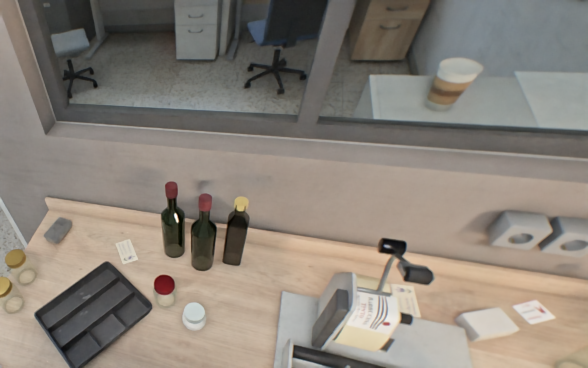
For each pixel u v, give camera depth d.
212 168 1.023
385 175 0.859
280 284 1.077
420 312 0.960
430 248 0.978
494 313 0.893
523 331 0.890
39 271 1.260
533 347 0.865
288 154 0.917
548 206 0.784
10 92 1.062
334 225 1.031
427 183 0.839
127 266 1.211
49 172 1.292
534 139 0.766
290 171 0.942
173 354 1.000
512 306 0.930
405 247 0.703
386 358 0.888
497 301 0.944
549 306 0.916
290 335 0.961
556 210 0.785
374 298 0.756
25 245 1.813
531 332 0.886
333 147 0.906
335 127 0.893
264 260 1.138
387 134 0.863
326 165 0.893
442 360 0.864
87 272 1.223
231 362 0.961
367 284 0.812
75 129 1.148
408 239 0.980
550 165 0.765
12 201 1.530
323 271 1.080
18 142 1.223
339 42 0.752
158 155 1.055
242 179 1.017
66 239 1.332
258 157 0.942
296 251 1.139
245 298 1.068
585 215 0.772
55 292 1.194
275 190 1.007
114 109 1.100
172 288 1.025
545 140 0.760
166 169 1.087
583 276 0.885
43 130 1.138
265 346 0.972
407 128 0.841
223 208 1.132
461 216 0.874
